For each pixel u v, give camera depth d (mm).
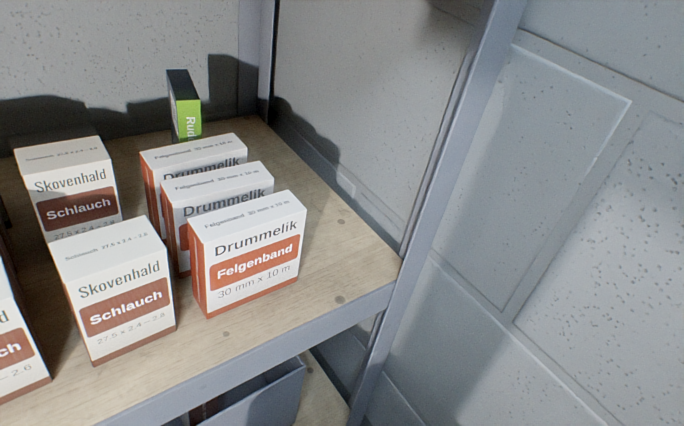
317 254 513
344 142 602
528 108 375
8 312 295
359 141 575
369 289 485
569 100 346
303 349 463
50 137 580
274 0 604
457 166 417
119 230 349
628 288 349
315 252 515
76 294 316
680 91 288
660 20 286
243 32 641
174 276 456
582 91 337
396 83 492
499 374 487
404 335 612
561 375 425
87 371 368
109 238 341
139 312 365
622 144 326
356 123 569
